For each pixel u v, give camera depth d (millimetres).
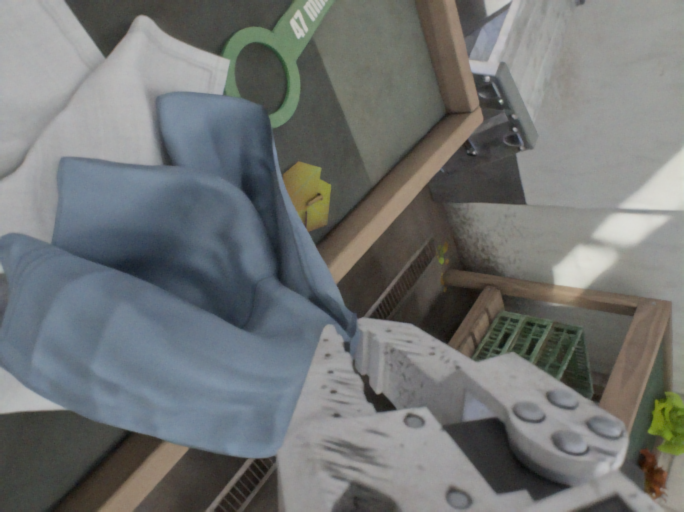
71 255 192
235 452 217
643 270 1740
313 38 354
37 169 207
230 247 238
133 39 249
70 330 176
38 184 207
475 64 826
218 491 1433
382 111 420
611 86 1346
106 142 237
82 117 233
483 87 864
